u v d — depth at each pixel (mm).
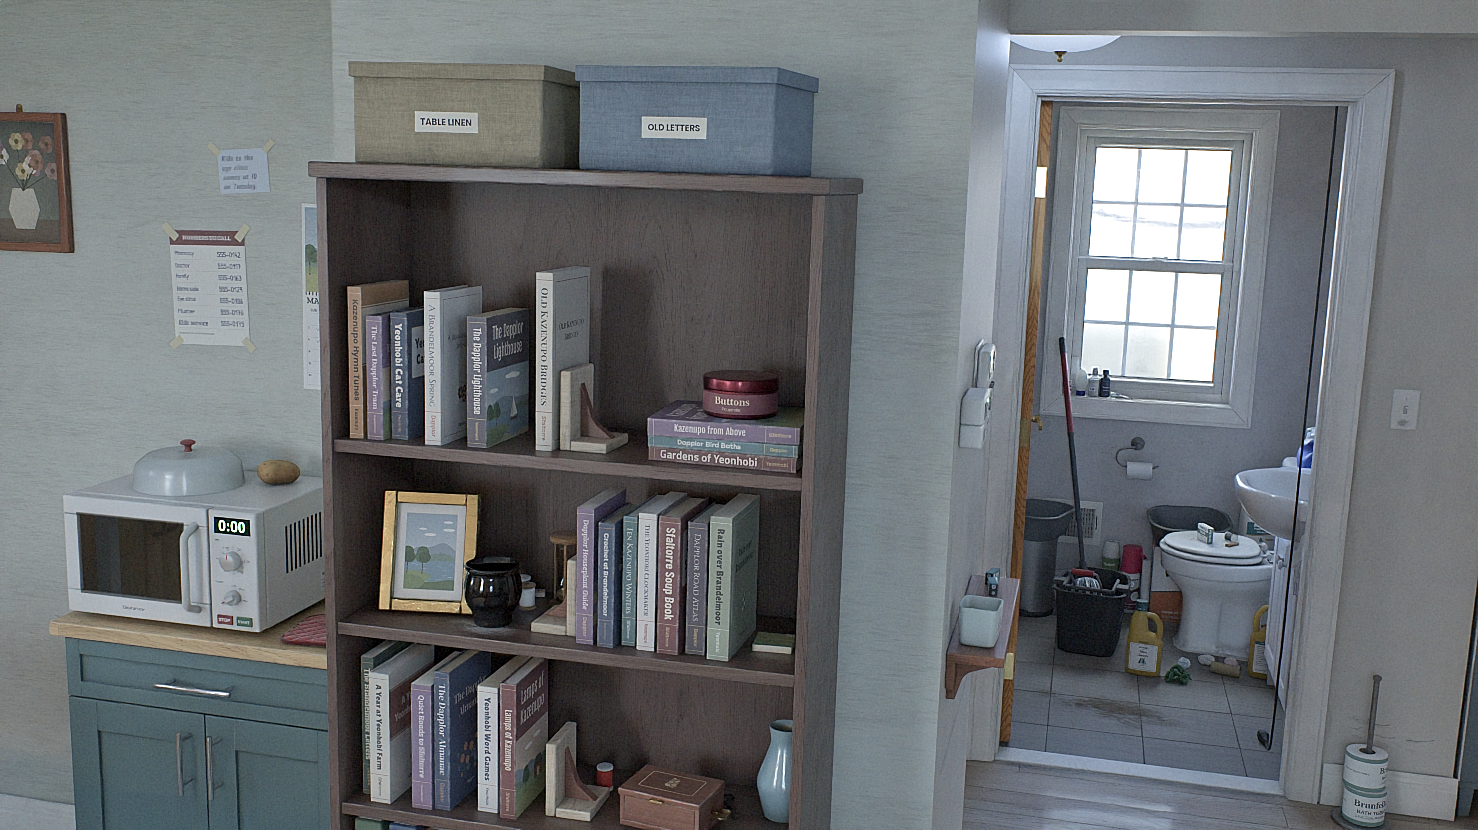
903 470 2269
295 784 2938
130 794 3045
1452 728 4028
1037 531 5681
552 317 2109
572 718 2457
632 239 2290
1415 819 4057
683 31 2241
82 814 3075
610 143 2036
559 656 2150
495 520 2432
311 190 3171
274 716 2914
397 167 2067
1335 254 3945
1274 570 5000
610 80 2016
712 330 2282
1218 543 5433
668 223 2271
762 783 2256
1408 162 3817
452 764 2266
